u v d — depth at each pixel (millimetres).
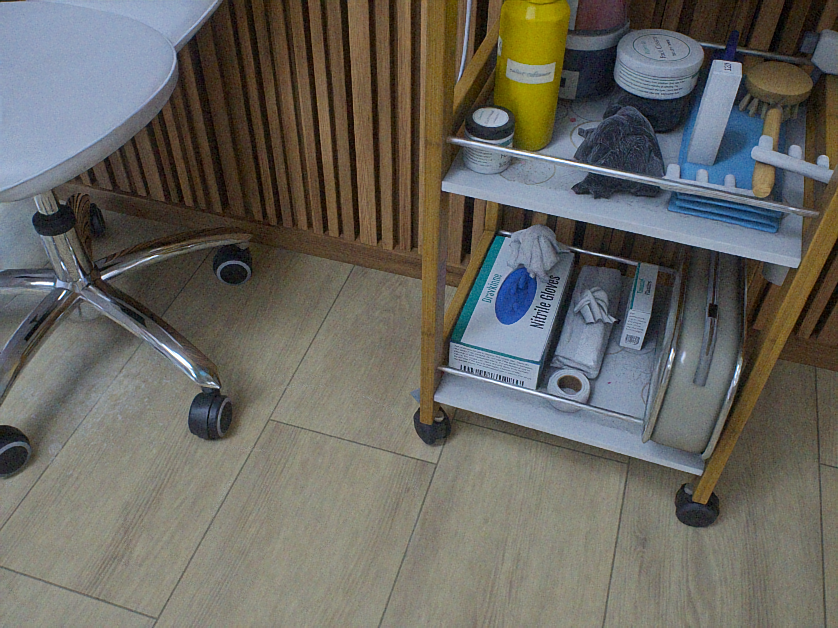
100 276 1149
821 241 687
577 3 808
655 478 1084
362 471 1087
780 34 940
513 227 1225
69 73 901
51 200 1042
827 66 824
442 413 1076
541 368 1028
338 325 1276
